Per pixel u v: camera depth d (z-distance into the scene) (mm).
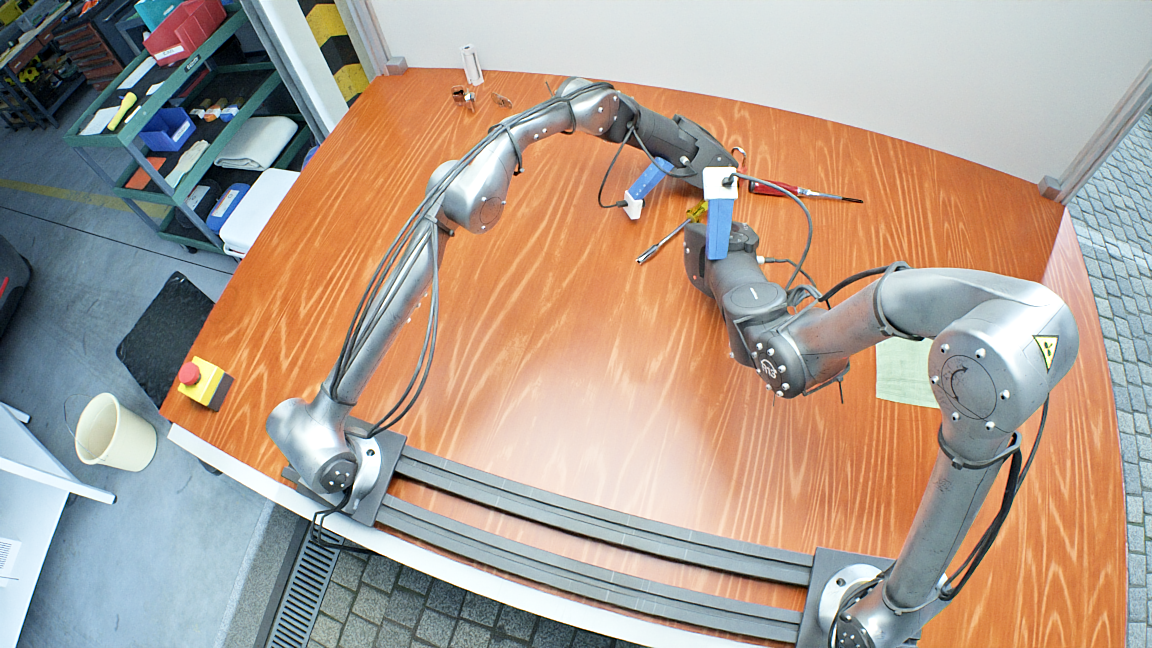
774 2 770
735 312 478
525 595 590
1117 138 610
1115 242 1667
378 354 545
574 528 588
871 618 382
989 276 229
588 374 728
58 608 1302
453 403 725
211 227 1832
